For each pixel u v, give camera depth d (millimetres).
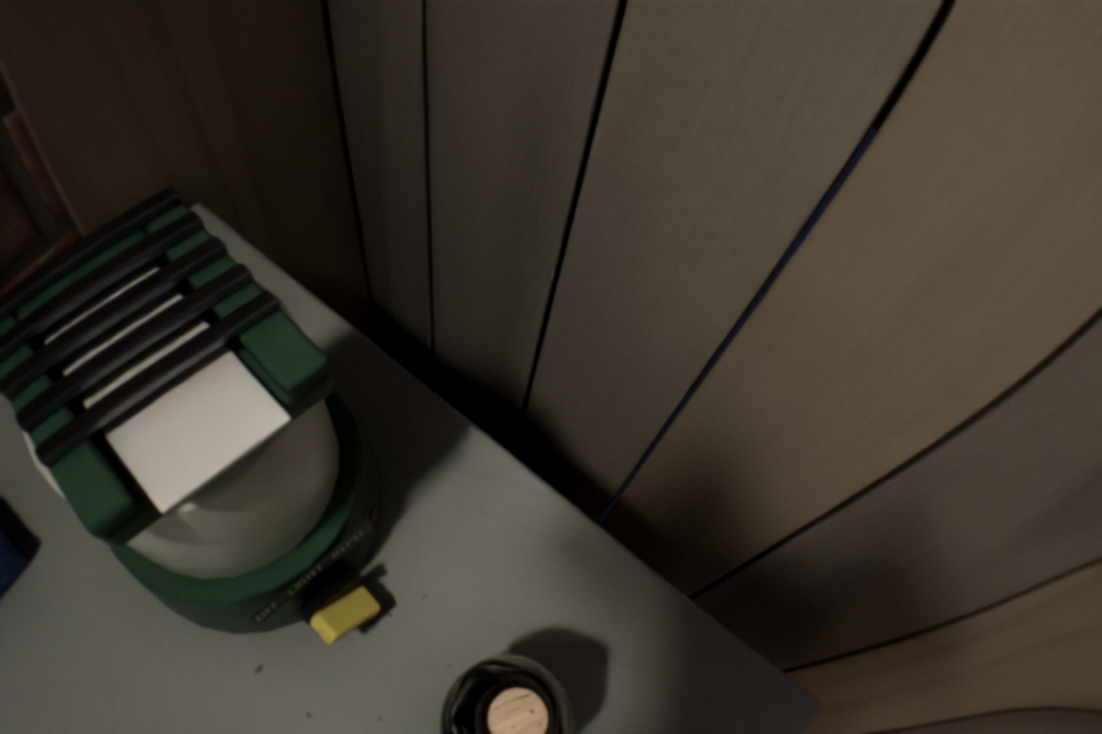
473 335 550
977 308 251
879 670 488
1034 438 269
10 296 176
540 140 345
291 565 246
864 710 553
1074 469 261
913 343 282
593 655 288
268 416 177
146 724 254
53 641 263
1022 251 223
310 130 439
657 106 286
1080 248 205
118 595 278
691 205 310
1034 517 294
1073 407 245
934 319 268
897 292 271
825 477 381
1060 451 262
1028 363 249
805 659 559
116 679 261
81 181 326
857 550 408
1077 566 296
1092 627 307
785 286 307
